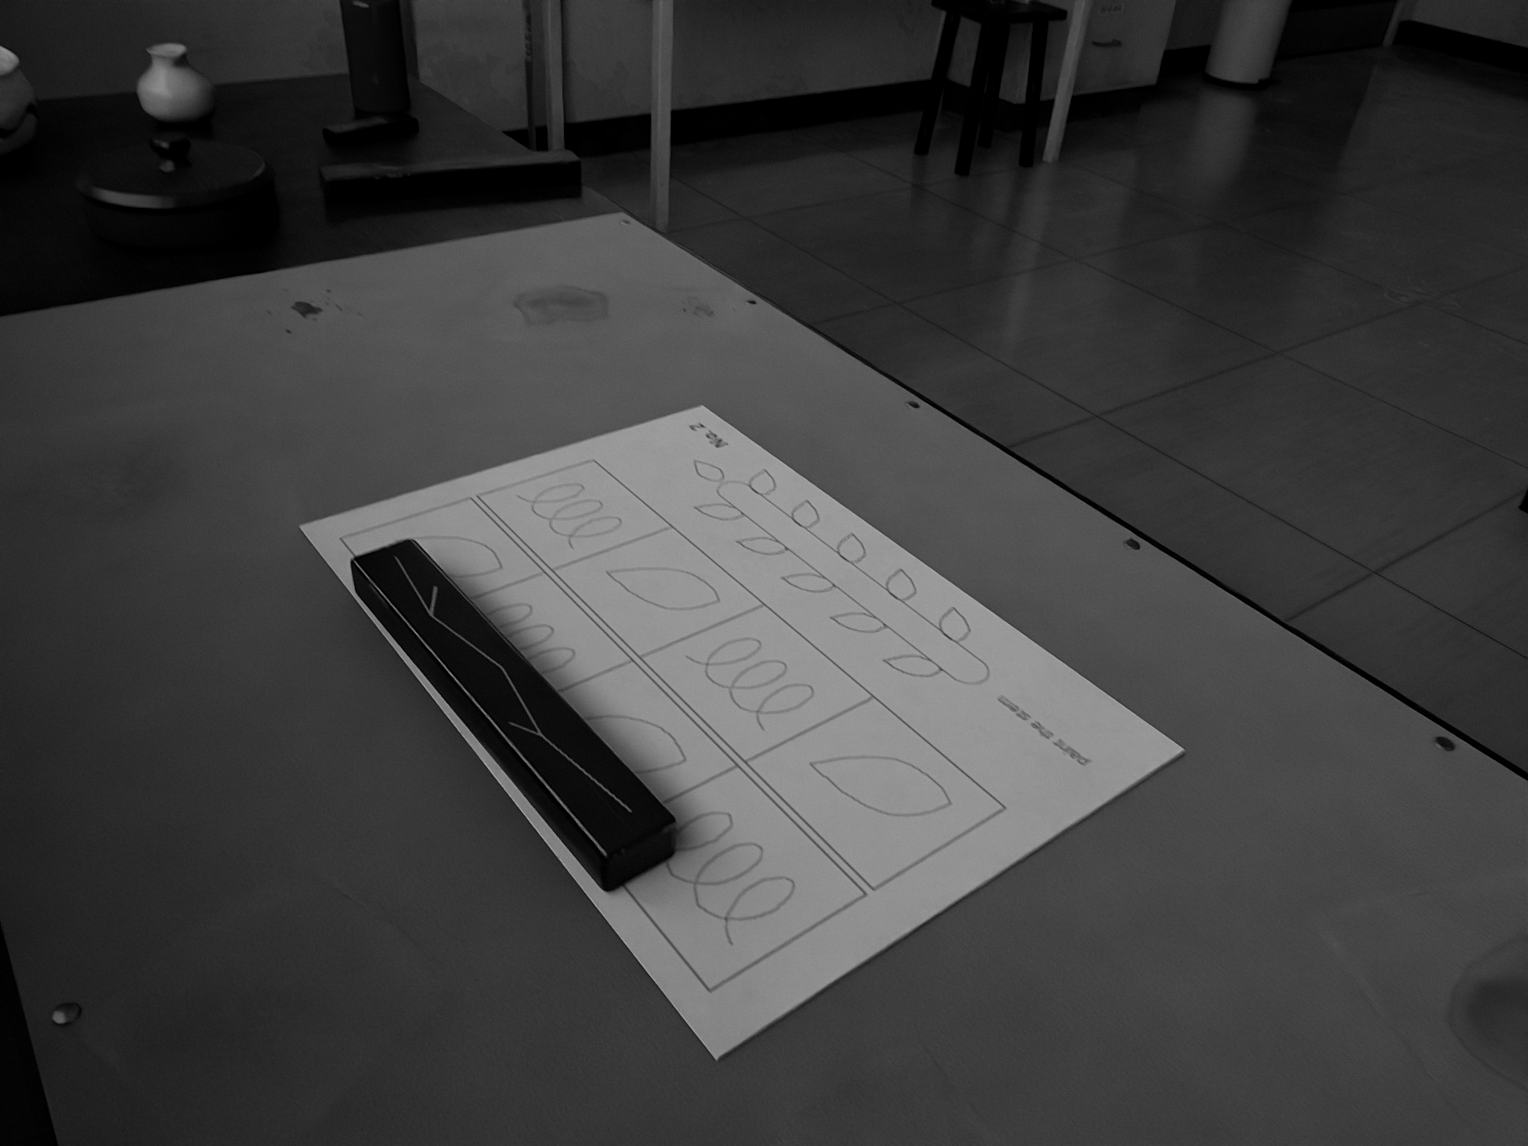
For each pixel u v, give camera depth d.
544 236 0.863
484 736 0.437
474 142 1.038
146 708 0.451
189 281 0.768
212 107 1.017
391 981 0.364
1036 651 0.514
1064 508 0.612
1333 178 3.729
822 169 3.446
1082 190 3.457
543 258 0.830
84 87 2.590
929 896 0.403
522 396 0.668
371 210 0.890
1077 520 0.604
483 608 0.511
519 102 3.187
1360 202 3.549
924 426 0.672
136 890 0.384
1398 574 1.948
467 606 0.480
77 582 0.508
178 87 0.990
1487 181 3.821
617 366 0.705
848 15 3.663
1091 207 3.339
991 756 0.460
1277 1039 0.369
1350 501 2.127
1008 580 0.557
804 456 0.636
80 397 0.633
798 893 0.400
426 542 0.547
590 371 0.698
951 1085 0.349
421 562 0.502
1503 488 2.204
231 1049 0.343
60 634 0.481
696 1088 0.343
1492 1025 0.379
